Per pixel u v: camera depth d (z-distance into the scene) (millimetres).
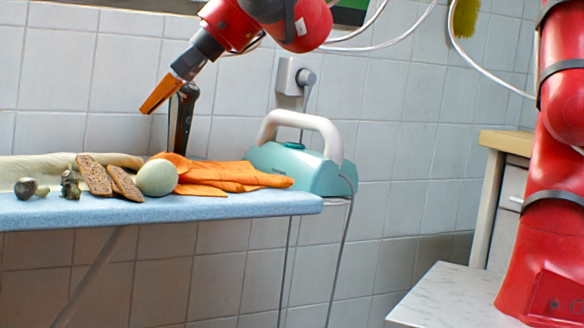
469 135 2738
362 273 2557
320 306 2475
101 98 1916
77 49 1856
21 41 1773
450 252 2800
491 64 2738
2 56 1754
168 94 1595
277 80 2206
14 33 1760
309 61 2210
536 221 1523
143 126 1998
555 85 1439
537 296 1515
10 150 1807
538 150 1563
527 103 2865
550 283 1508
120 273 2038
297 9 1432
